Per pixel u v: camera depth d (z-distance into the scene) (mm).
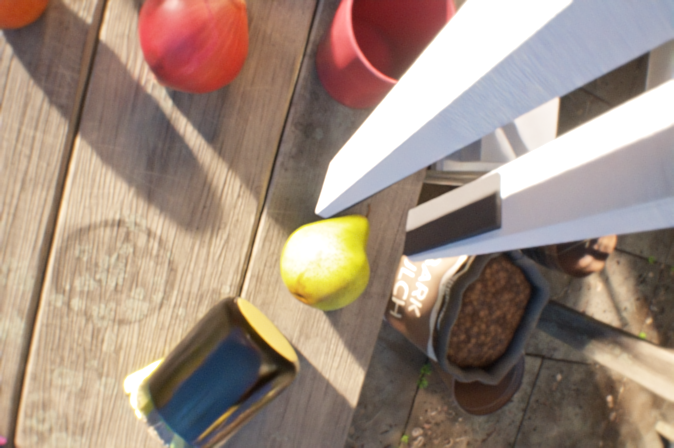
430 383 1370
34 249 263
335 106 315
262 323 281
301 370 345
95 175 268
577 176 67
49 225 265
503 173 84
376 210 343
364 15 297
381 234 348
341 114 318
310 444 361
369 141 73
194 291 303
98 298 281
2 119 245
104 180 270
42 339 274
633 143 60
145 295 292
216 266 306
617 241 1569
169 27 209
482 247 83
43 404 281
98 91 260
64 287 273
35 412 280
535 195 73
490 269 811
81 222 270
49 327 274
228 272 309
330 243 263
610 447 1797
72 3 247
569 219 64
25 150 252
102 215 273
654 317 1739
